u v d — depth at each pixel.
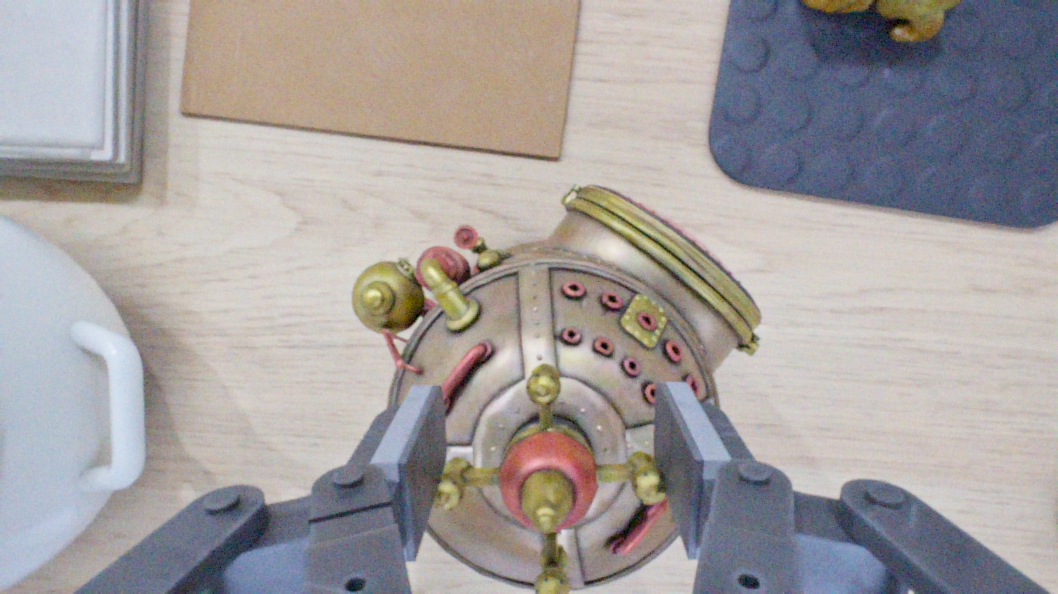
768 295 0.322
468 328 0.175
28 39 0.307
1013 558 0.322
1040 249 0.316
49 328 0.242
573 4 0.318
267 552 0.087
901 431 0.322
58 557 0.342
